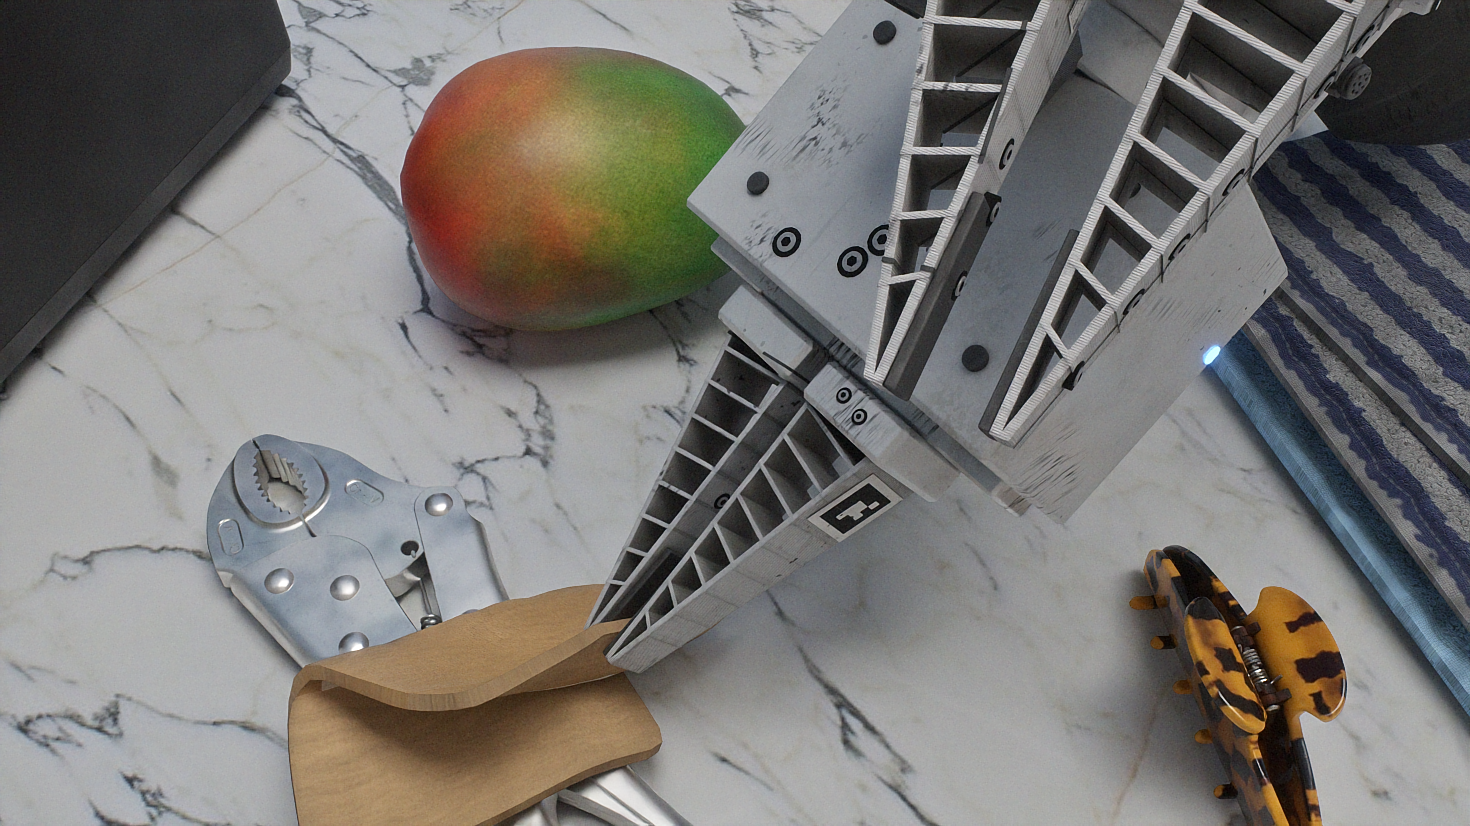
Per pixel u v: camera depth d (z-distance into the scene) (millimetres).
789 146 363
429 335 485
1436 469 418
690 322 490
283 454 433
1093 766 389
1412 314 451
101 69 455
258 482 428
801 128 363
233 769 387
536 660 345
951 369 316
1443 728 396
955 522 439
